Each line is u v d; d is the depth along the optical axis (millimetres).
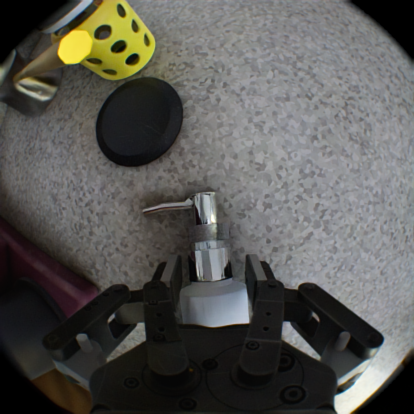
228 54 150
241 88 152
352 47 130
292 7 133
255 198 160
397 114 131
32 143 189
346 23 126
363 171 144
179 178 167
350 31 127
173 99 153
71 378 61
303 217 156
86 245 186
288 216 157
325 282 158
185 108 160
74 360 62
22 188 197
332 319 78
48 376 207
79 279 180
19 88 132
